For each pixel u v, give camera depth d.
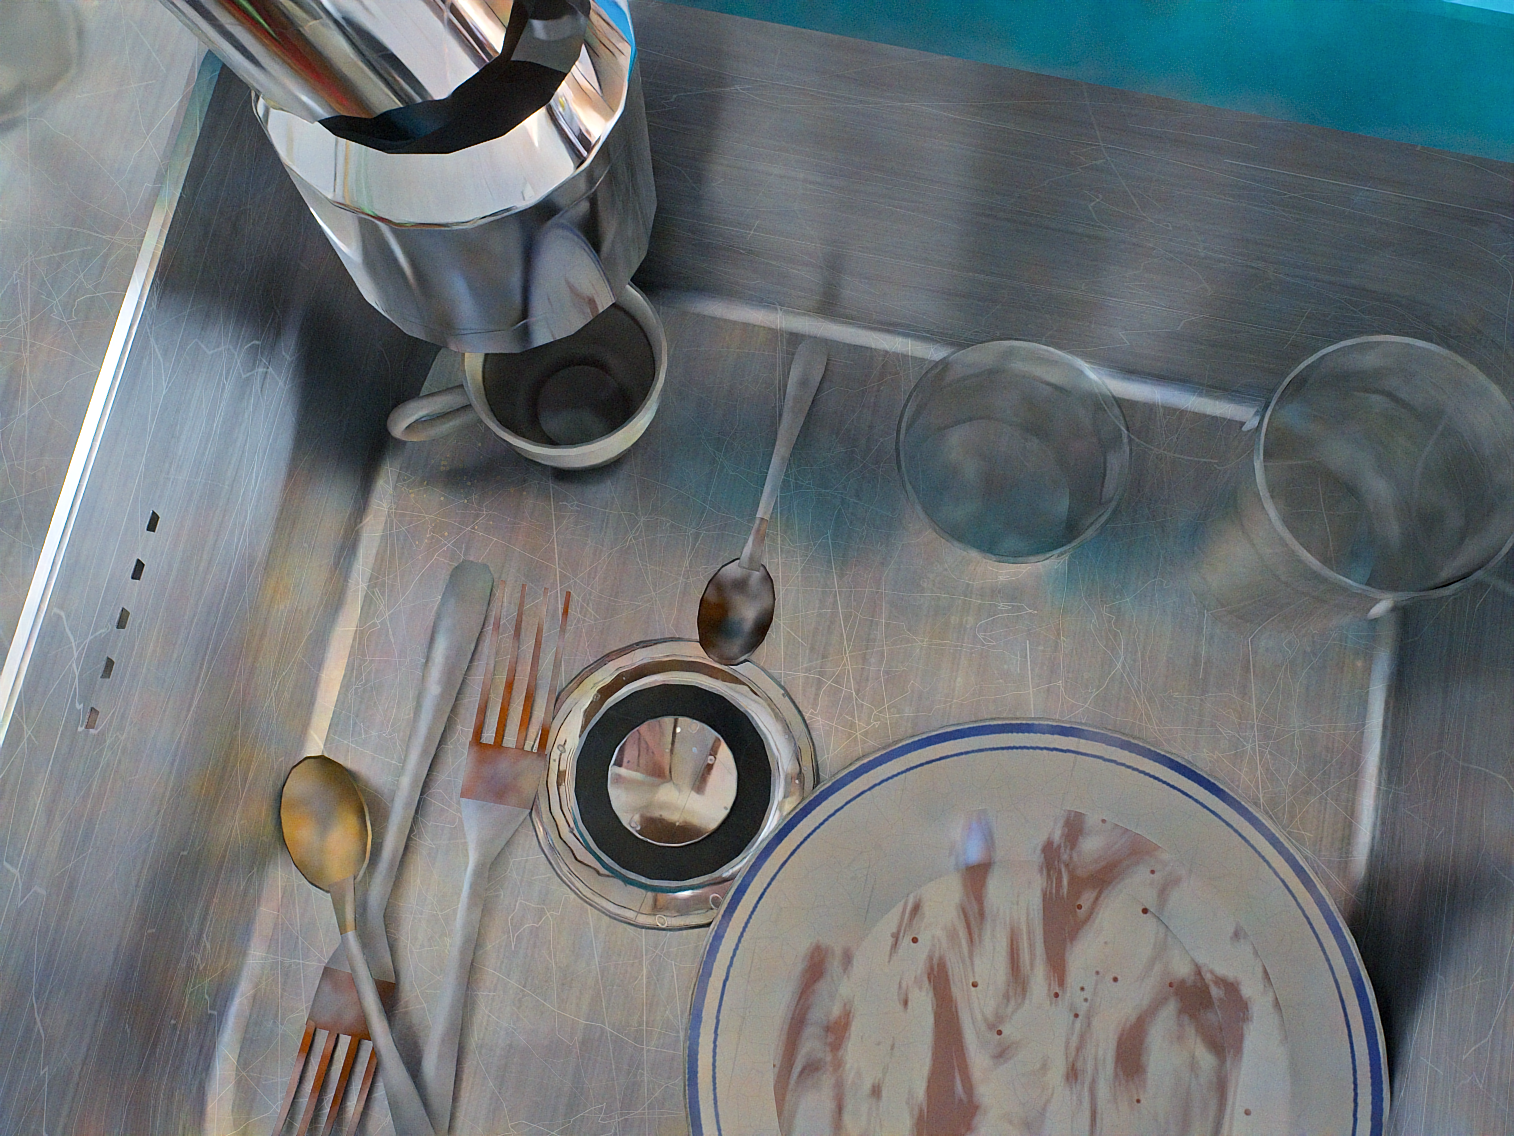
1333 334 0.448
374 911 0.454
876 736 0.476
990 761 0.448
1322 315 0.439
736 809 0.470
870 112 0.392
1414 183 0.373
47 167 0.341
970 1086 0.439
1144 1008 0.444
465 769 0.470
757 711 0.476
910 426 0.499
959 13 0.320
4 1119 0.344
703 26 0.373
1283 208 0.394
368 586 0.486
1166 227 0.414
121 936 0.382
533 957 0.460
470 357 0.451
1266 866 0.441
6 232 0.338
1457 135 0.328
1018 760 0.449
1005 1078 0.440
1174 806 0.446
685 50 0.384
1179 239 0.418
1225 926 0.442
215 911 0.434
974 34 0.328
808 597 0.486
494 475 0.495
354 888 0.453
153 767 0.382
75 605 0.333
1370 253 0.405
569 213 0.088
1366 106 0.324
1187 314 0.455
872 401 0.501
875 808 0.446
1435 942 0.419
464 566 0.486
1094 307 0.462
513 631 0.483
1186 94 0.336
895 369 0.503
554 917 0.463
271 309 0.399
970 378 0.503
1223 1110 0.437
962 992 0.445
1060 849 0.451
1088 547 0.490
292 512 0.435
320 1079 0.449
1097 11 0.307
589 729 0.476
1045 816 0.449
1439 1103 0.399
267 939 0.461
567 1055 0.454
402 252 0.088
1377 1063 0.428
